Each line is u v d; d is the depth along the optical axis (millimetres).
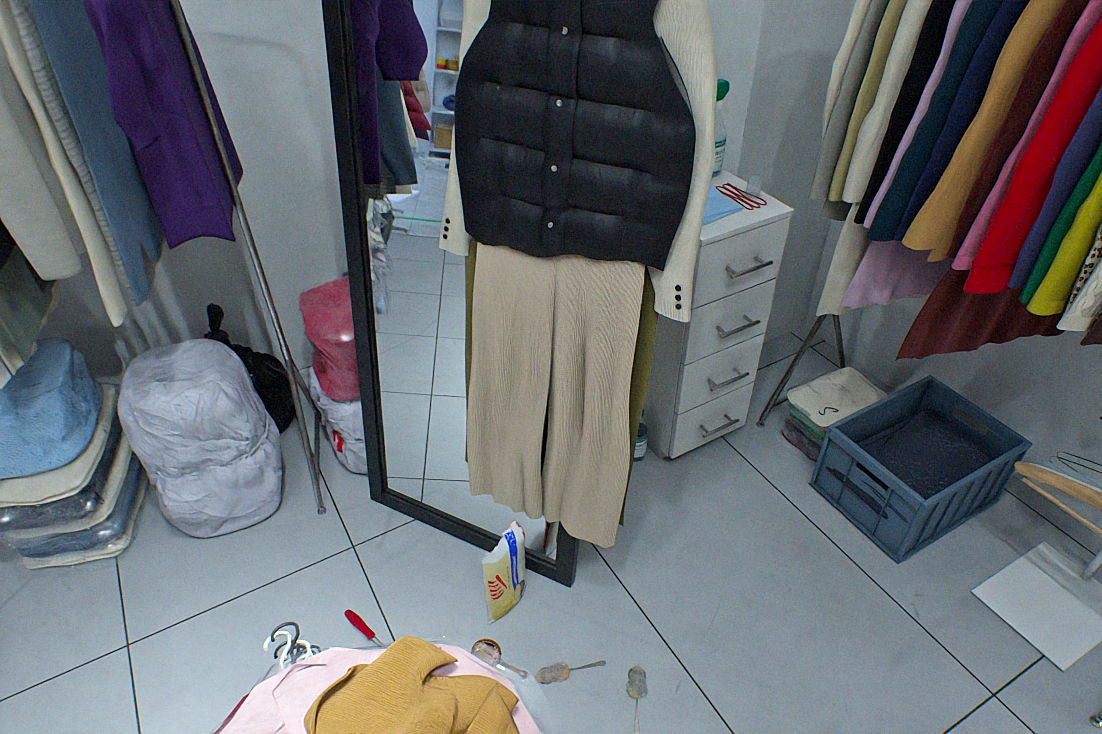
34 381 1912
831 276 1896
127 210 1481
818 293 2747
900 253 1783
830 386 2349
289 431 2462
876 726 1698
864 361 2659
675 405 2139
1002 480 2126
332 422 2174
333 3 1486
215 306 2279
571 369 1568
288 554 2083
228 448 1942
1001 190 1423
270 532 2143
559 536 1907
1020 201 1382
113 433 2138
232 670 1821
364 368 1960
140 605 1964
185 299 2341
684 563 2044
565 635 1882
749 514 2172
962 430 2198
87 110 1373
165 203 1526
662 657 1833
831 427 2082
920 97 1553
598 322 1467
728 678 1790
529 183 1384
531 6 1222
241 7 1967
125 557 2082
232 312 2448
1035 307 1426
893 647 1846
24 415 1812
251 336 2533
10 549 2108
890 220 1628
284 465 2344
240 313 2464
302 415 2100
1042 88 1343
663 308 1413
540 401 1651
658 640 1868
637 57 1182
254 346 2561
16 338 1585
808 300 2790
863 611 1924
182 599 1976
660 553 2070
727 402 2245
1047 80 1336
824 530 2124
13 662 1844
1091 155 1313
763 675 1794
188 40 1503
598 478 1677
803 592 1969
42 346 2012
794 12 1959
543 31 1246
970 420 2346
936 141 1492
